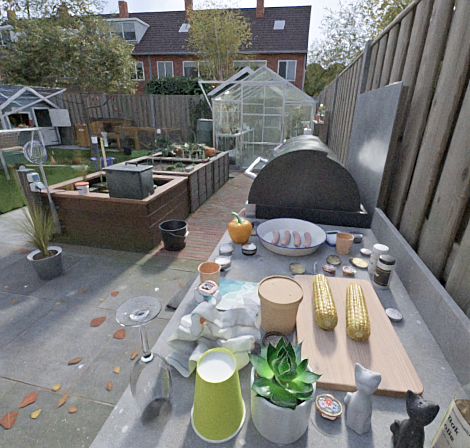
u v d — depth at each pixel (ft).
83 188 8.762
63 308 6.363
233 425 1.321
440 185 2.506
